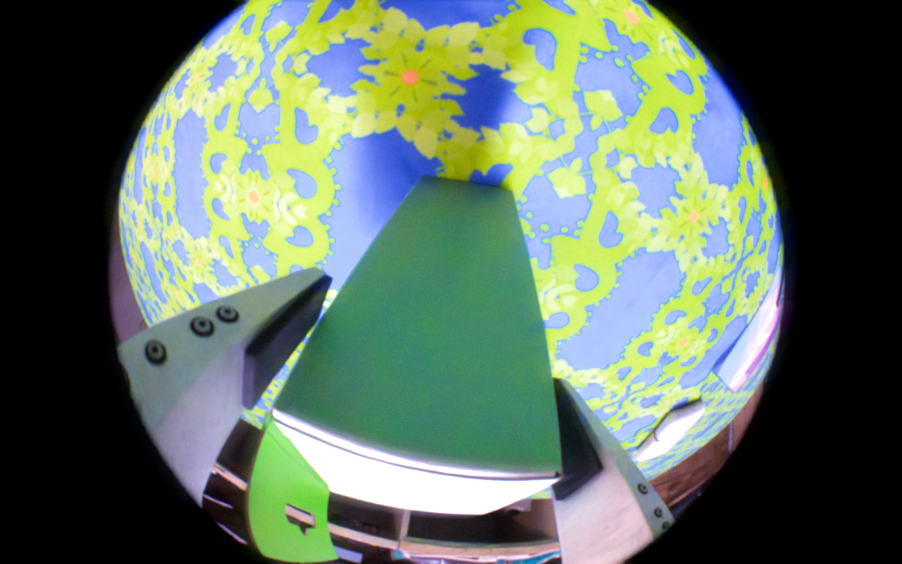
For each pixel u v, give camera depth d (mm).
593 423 52
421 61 125
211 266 239
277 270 226
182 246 230
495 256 96
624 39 93
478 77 128
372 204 181
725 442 930
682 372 249
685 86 96
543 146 146
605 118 128
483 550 533
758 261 145
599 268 186
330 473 55
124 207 209
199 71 110
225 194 186
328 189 177
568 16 94
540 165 153
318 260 213
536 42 110
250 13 85
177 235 222
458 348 61
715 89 80
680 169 133
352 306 66
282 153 163
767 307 169
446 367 56
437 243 97
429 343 61
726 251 154
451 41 117
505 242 106
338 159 164
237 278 242
